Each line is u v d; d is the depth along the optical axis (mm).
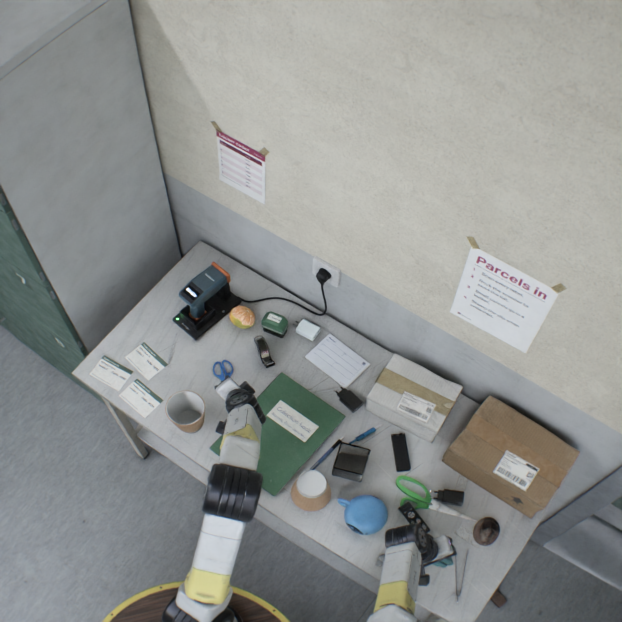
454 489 1988
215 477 1378
